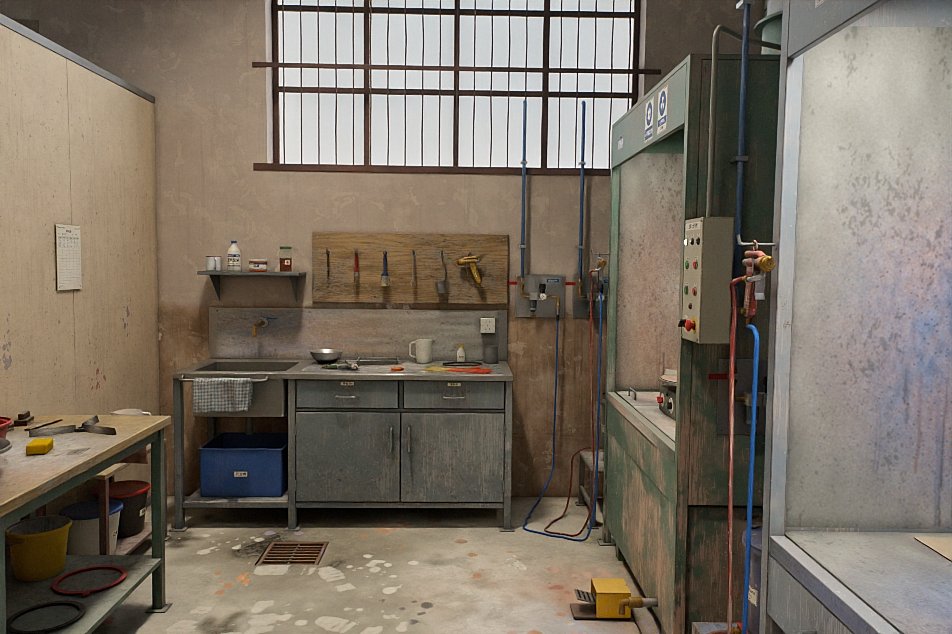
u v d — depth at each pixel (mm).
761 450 2593
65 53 3461
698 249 2384
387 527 4097
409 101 4657
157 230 4500
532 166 4700
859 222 1804
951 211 1807
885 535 1832
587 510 4419
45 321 3317
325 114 4651
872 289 1815
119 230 4013
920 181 1801
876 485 1847
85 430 2809
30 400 3211
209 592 3285
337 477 4031
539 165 4700
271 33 4573
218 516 4249
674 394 3126
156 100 4451
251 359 4520
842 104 1784
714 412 2581
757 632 2128
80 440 2681
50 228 3349
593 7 4644
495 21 4637
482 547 3826
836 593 1513
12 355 3080
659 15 4483
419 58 4641
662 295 3838
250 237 4515
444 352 4570
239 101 4461
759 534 2194
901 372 1830
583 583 3414
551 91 4650
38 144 3253
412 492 4046
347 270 4519
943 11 1776
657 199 3805
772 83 2512
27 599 2727
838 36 1774
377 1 4613
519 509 4420
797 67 1757
